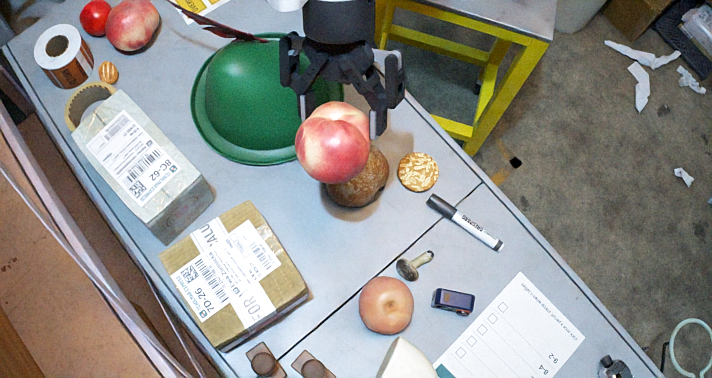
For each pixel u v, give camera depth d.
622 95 2.066
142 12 0.899
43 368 0.587
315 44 0.620
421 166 0.918
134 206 0.752
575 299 0.892
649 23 2.005
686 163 2.007
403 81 0.623
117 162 0.766
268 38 0.979
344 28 0.572
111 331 0.609
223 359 0.827
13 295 0.607
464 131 1.728
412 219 0.909
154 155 0.774
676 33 2.158
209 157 0.910
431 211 0.915
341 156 0.625
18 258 0.621
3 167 0.492
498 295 0.882
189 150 0.911
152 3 0.989
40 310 0.606
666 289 1.852
